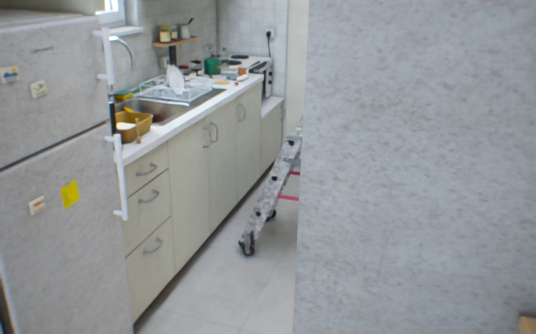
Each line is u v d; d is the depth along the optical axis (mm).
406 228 751
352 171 743
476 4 610
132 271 2067
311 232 806
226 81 3110
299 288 855
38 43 1345
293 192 3657
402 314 811
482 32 619
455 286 762
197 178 2573
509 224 700
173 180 2312
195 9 3510
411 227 748
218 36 3938
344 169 746
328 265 819
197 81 3101
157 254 2262
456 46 635
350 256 800
